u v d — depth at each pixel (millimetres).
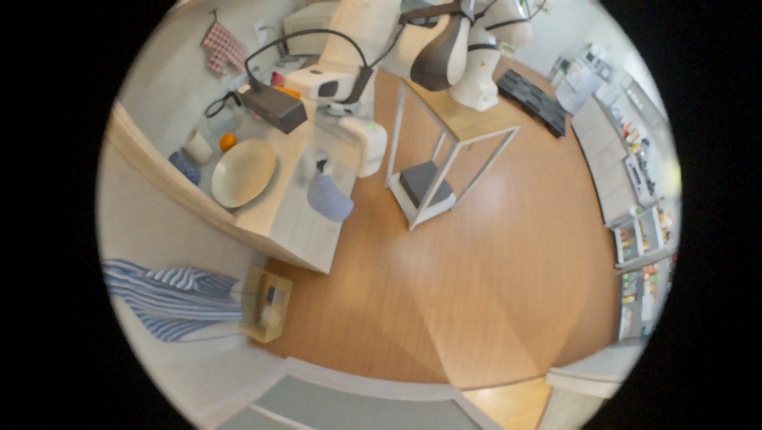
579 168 1921
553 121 2040
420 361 1041
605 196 1567
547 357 1018
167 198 401
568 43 2097
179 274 397
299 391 612
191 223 534
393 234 1377
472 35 451
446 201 1343
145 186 298
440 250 1357
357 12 173
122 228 209
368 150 272
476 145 1791
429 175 1294
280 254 777
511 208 1544
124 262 197
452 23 193
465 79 582
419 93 654
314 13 571
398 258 1314
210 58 373
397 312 1170
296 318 1090
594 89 1823
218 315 581
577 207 1645
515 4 275
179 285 376
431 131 1802
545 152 1913
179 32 200
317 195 421
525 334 1118
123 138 107
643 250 928
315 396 614
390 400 723
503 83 2201
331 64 220
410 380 981
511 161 1765
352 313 1145
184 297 411
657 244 795
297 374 761
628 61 777
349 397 688
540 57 2746
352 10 172
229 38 390
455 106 643
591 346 1000
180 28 194
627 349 606
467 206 1512
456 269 1309
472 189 1580
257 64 643
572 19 1564
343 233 1351
